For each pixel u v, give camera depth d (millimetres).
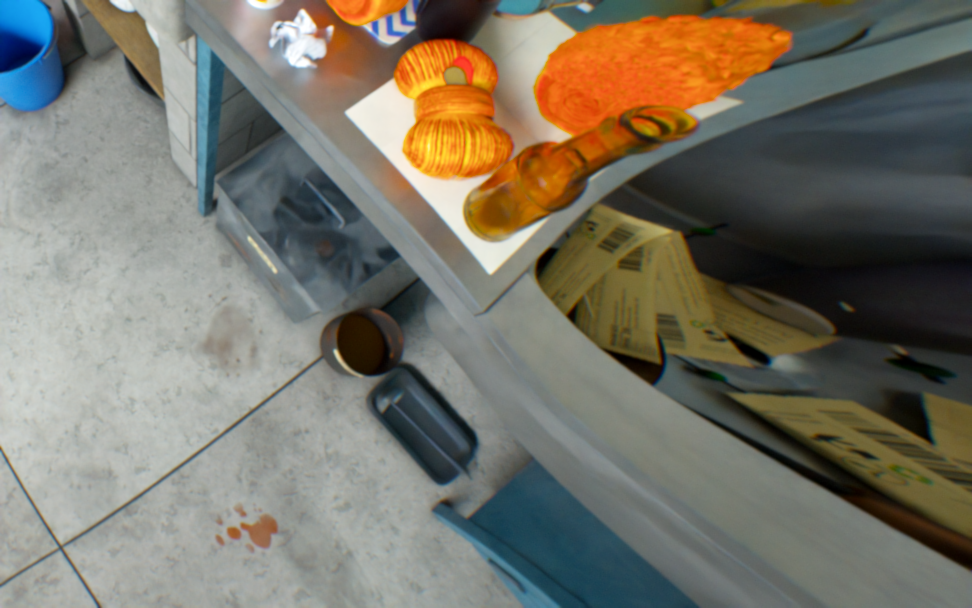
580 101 448
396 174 493
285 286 1144
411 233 480
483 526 960
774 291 615
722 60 396
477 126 449
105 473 1220
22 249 1435
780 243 676
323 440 1201
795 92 487
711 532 394
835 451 608
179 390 1271
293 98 531
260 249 1138
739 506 390
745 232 683
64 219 1455
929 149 587
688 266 644
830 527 390
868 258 657
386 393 1162
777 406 622
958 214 612
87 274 1393
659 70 397
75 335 1340
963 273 598
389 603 1065
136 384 1285
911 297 593
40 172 1513
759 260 682
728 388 635
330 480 1168
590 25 531
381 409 1160
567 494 924
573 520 882
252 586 1099
